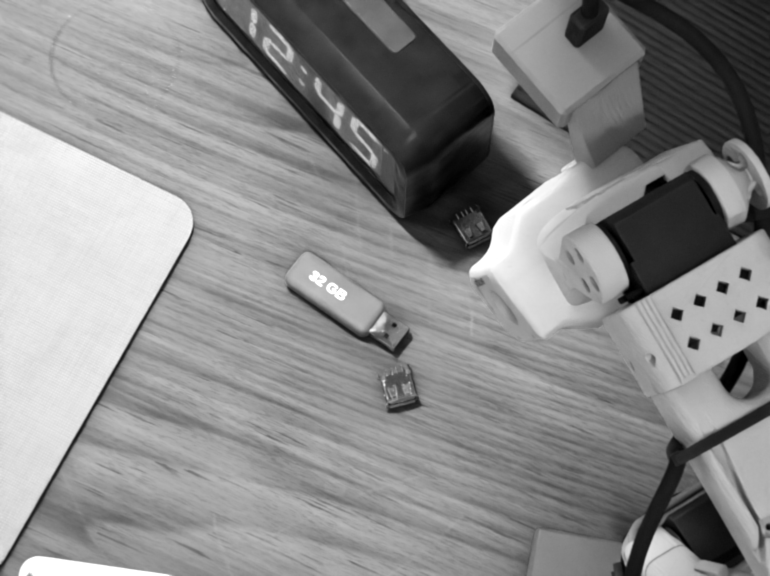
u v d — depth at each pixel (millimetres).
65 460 927
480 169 973
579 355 944
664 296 650
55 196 963
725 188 660
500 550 915
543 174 972
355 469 927
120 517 919
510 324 753
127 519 919
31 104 982
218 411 935
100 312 945
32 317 944
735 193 660
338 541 916
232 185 970
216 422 933
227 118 980
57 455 924
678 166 694
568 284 684
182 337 946
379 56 907
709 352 649
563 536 899
